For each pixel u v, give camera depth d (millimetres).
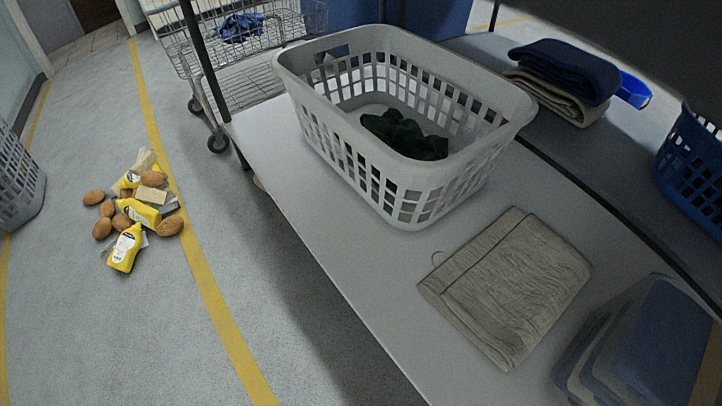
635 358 344
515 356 507
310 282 908
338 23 1265
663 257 918
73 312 819
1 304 805
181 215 1064
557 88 967
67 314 813
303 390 725
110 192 1148
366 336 811
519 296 598
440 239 707
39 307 817
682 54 53
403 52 852
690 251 659
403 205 760
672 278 615
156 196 1027
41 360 706
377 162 566
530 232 682
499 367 522
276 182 820
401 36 826
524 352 514
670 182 747
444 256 680
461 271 644
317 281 910
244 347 789
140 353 760
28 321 780
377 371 754
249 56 1048
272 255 963
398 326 588
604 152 901
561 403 480
